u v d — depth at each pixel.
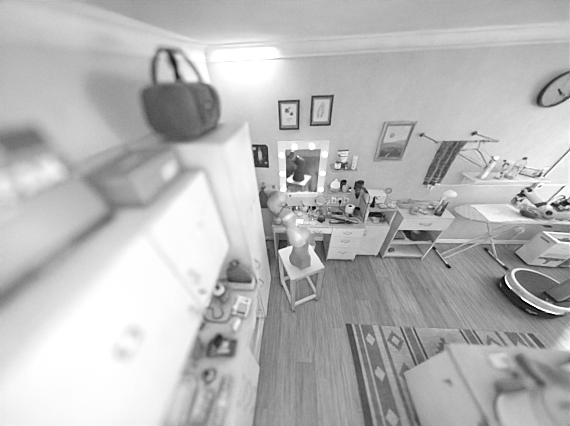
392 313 2.145
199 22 0.905
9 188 0.391
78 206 0.514
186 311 0.782
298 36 1.384
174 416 0.970
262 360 1.840
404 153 2.080
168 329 0.671
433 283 2.421
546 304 1.928
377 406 1.557
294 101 1.818
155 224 0.605
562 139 1.907
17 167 0.402
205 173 0.938
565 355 1.094
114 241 0.525
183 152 0.872
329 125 1.940
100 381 0.437
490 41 1.476
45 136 0.444
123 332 0.495
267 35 1.293
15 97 0.542
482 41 1.479
